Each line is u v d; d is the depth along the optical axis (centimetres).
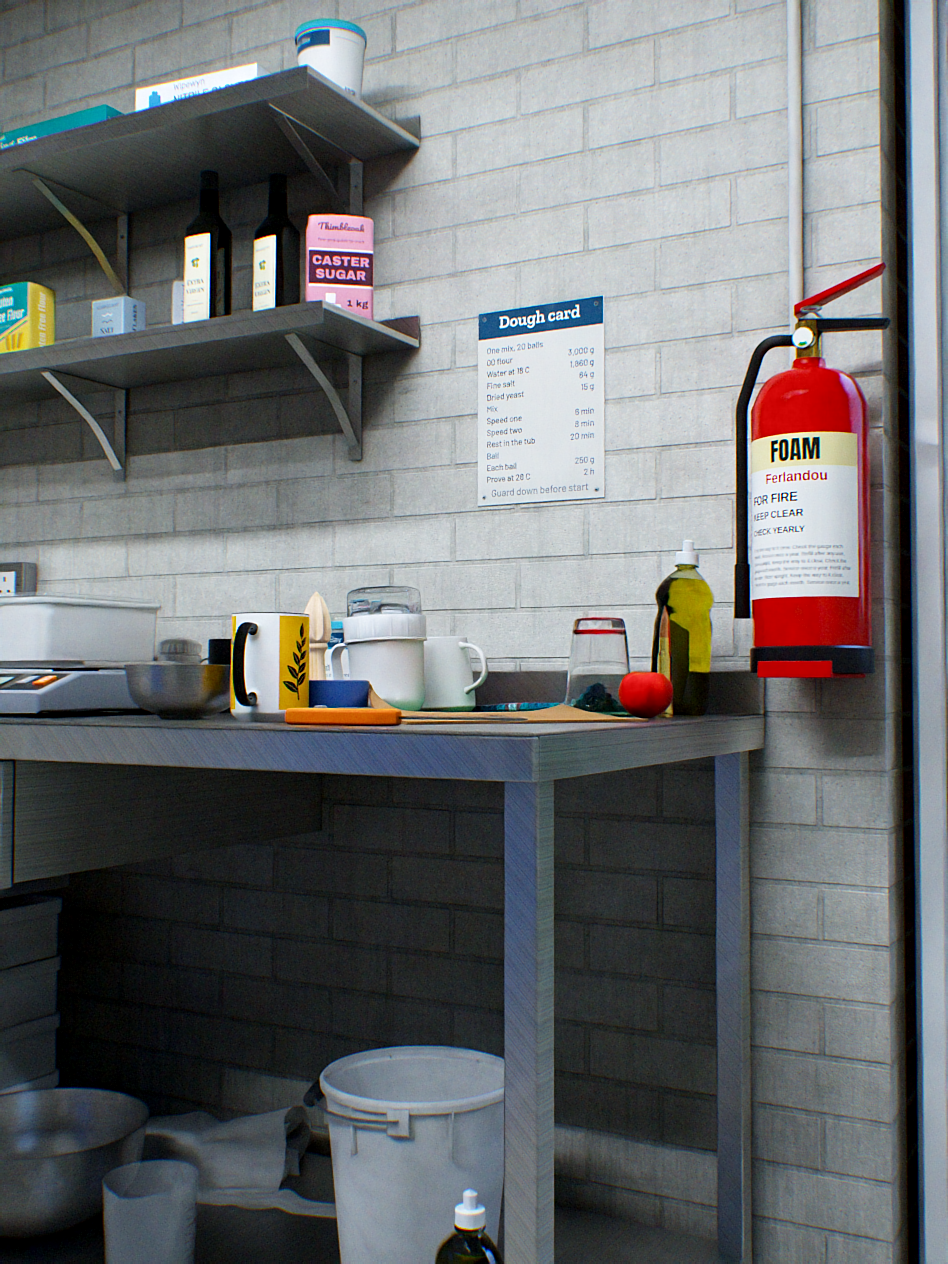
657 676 157.5
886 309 177.0
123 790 169.4
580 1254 172.4
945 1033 172.8
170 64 236.9
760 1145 178.0
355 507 213.8
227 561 226.3
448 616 204.6
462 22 207.4
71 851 161.5
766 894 178.9
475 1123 152.2
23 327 232.8
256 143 208.4
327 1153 211.8
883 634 172.7
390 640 161.8
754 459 167.1
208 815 183.7
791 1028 176.6
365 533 212.7
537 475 197.7
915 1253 182.2
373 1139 151.0
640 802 188.2
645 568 189.1
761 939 179.0
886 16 180.5
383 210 213.4
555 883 194.1
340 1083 165.4
